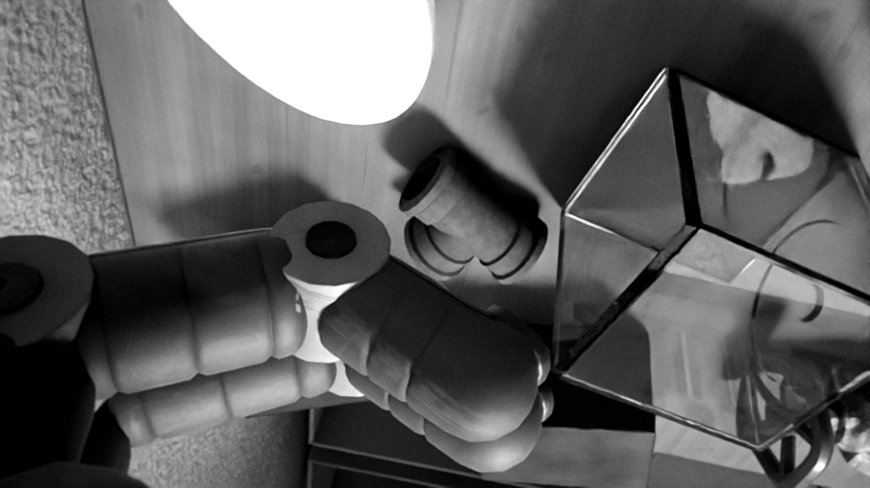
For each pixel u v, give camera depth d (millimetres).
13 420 60
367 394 94
